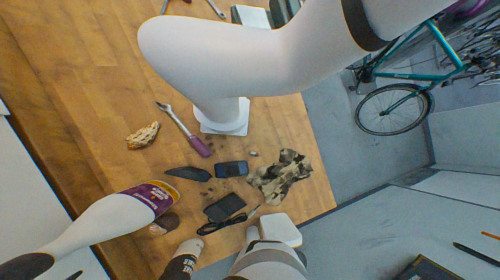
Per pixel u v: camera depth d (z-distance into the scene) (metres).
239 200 0.351
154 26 0.085
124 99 0.289
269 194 0.400
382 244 1.002
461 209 1.176
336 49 0.082
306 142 0.446
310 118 1.482
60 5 0.256
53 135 0.236
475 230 0.961
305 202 0.448
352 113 1.692
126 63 0.289
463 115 1.811
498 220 1.001
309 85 0.133
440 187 1.563
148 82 0.303
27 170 0.175
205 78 0.111
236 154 0.370
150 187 0.264
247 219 0.383
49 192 0.186
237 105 0.215
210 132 0.342
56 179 0.218
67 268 0.175
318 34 0.084
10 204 0.153
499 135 1.620
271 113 0.403
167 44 0.089
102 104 0.278
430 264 0.778
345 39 0.074
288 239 0.292
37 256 0.115
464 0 0.751
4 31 0.228
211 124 0.280
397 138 2.005
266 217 0.386
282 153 0.406
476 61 0.763
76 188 0.238
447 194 1.414
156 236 0.312
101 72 0.276
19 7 0.239
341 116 1.631
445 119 1.975
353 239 1.099
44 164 0.214
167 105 0.306
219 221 0.337
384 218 1.260
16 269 0.104
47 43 0.251
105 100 0.279
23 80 0.227
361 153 1.756
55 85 0.255
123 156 0.290
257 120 0.389
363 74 1.304
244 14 0.264
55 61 0.255
